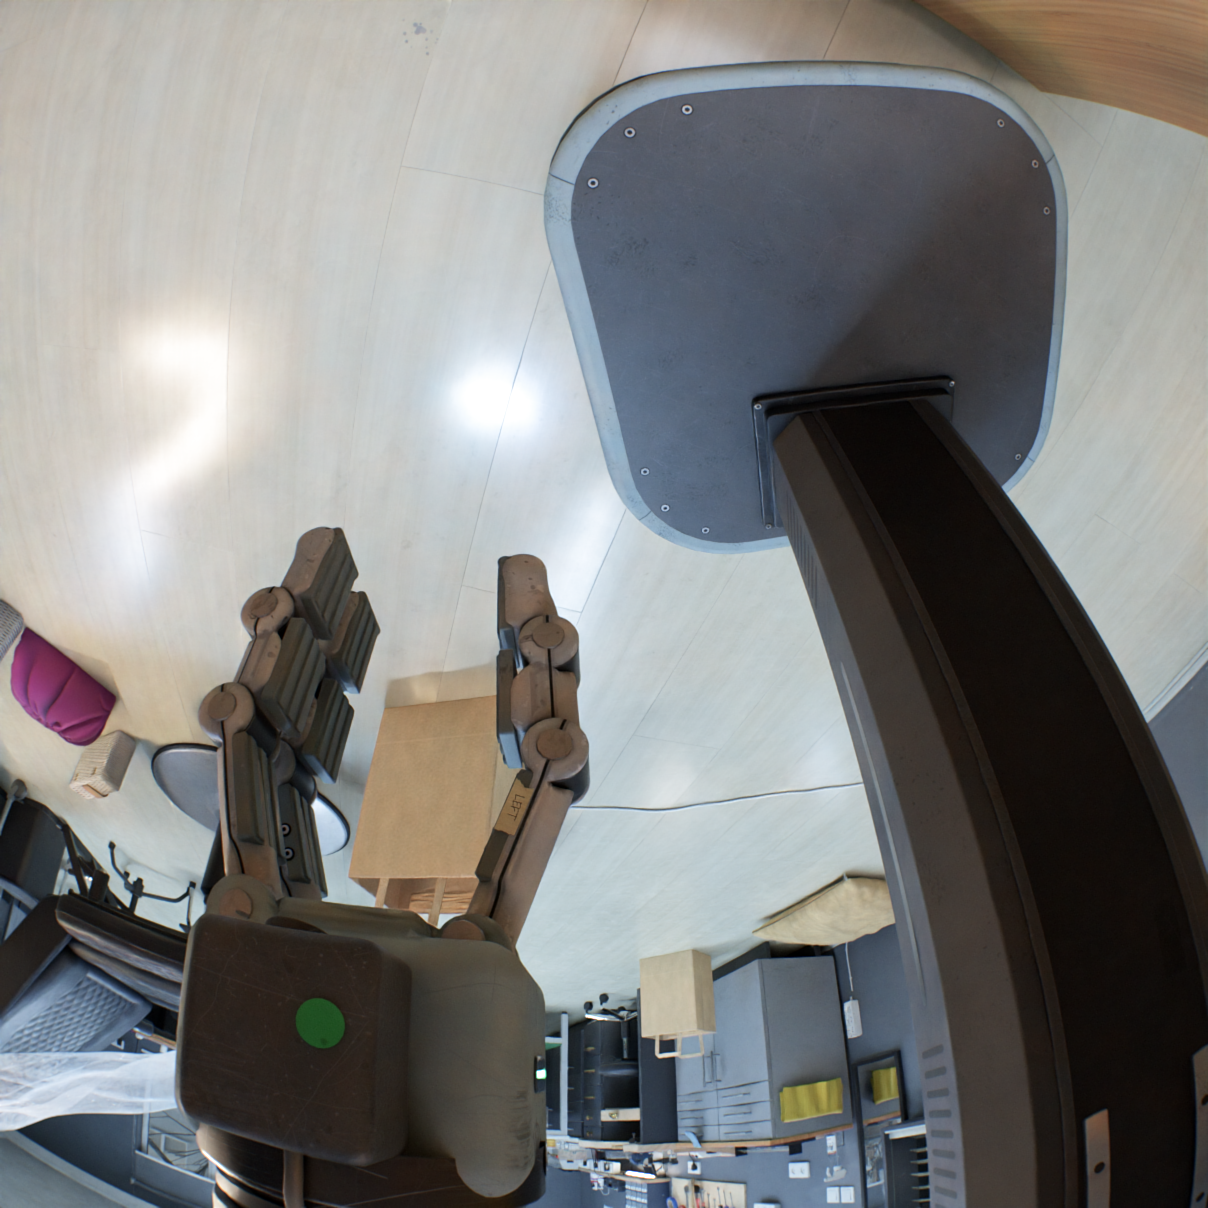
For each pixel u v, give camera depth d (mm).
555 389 766
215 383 728
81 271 574
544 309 693
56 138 420
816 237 400
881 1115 1685
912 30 421
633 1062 2745
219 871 1326
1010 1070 156
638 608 1024
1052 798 226
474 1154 71
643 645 1083
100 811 1716
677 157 363
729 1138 1936
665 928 2149
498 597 170
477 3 431
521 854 125
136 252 577
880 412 465
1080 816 215
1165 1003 139
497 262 651
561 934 2189
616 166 369
